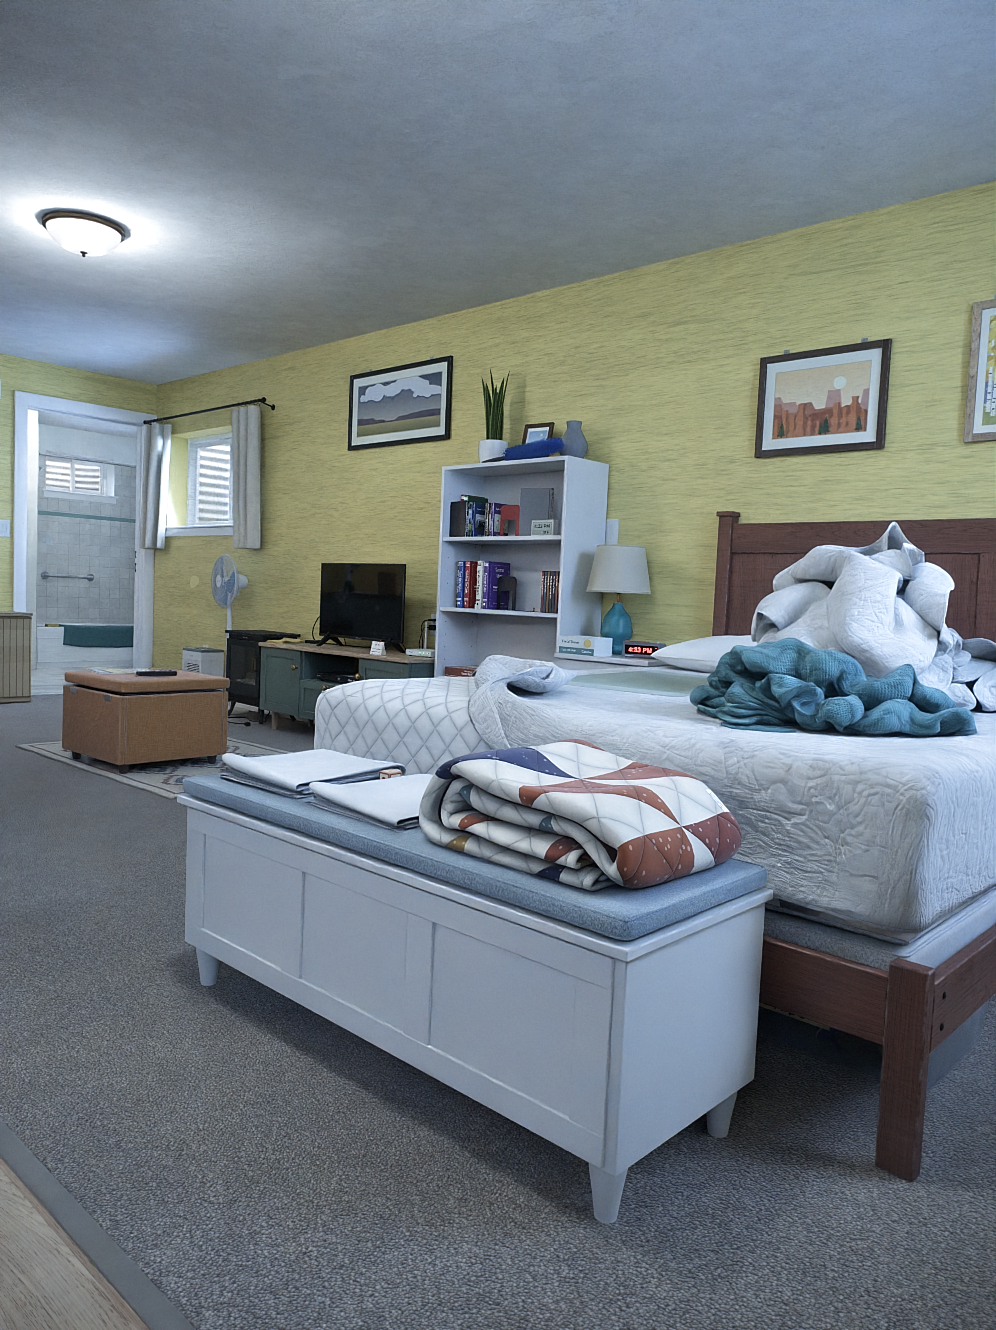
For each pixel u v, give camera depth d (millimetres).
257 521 6239
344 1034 1830
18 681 6354
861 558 2426
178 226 4023
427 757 2190
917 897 1439
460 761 1502
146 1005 1918
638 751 1775
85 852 2968
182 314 5344
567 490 4194
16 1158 1392
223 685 4451
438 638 4774
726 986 1449
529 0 2396
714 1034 1433
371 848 1575
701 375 4071
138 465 7316
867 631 2308
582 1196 1365
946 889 1544
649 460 4259
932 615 2324
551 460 4245
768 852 1602
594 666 3959
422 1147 1468
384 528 5508
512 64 2688
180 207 3818
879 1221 1337
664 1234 1290
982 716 2367
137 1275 1168
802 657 1999
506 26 2510
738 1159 1473
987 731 1960
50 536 9545
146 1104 1556
